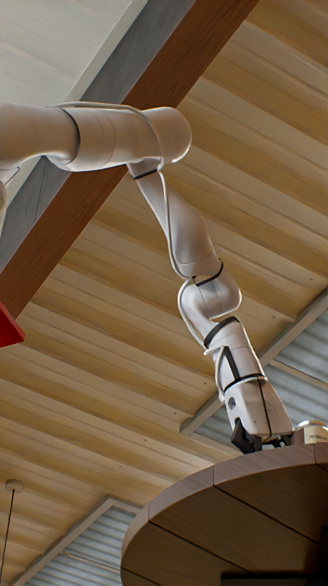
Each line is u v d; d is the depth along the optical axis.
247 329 4.365
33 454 5.118
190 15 2.729
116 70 3.197
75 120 1.372
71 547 5.717
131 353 4.514
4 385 4.721
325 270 4.090
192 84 2.896
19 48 3.391
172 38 2.786
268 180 3.762
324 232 3.941
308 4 3.215
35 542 5.767
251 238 3.969
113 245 4.043
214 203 3.861
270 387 1.696
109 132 1.429
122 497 5.336
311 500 1.366
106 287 4.191
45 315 4.359
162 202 1.671
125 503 5.338
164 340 4.441
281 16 3.256
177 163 3.726
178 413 4.816
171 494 1.400
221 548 1.468
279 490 1.350
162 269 4.128
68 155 1.357
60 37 3.354
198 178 3.775
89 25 3.316
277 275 4.121
